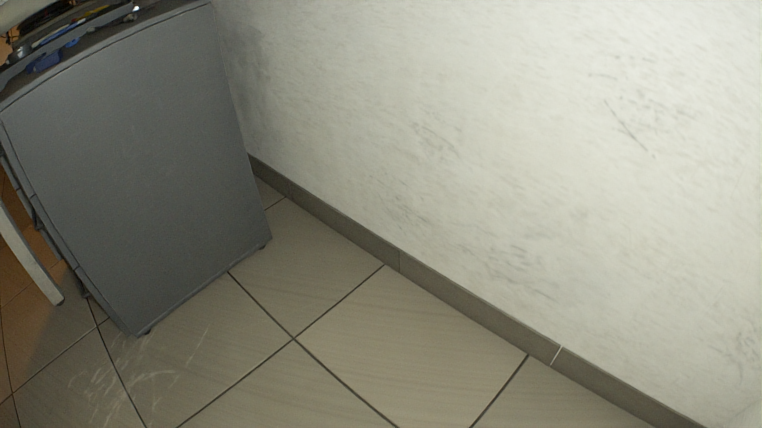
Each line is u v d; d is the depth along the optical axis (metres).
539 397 0.568
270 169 0.975
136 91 0.495
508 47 0.388
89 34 0.522
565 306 0.522
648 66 0.287
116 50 0.439
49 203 0.437
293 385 0.617
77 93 0.417
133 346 0.664
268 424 0.560
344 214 0.831
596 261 0.445
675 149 0.305
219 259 0.760
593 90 0.344
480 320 0.680
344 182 0.768
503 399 0.575
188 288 0.722
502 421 0.545
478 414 0.560
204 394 0.597
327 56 0.603
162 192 0.603
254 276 0.805
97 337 0.672
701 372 0.375
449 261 0.664
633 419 0.500
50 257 0.861
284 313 0.733
